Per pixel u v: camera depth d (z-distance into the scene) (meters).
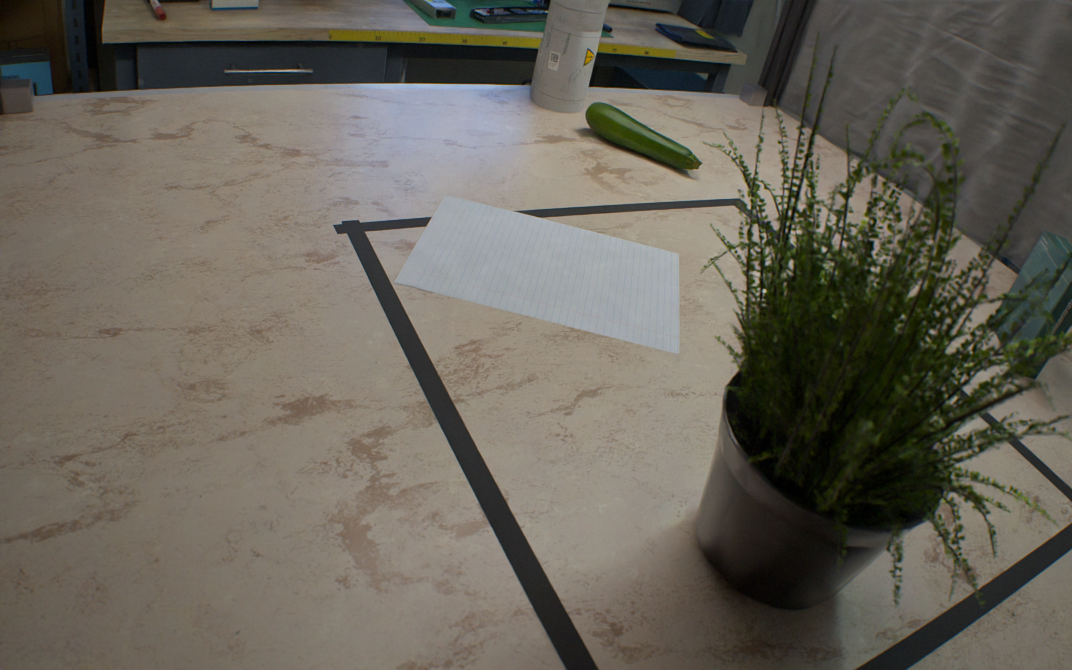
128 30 1.320
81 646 0.404
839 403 0.413
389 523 0.532
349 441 0.586
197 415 0.571
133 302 0.659
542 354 0.723
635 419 0.676
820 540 0.469
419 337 0.706
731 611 0.529
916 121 0.411
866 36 1.337
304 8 1.589
